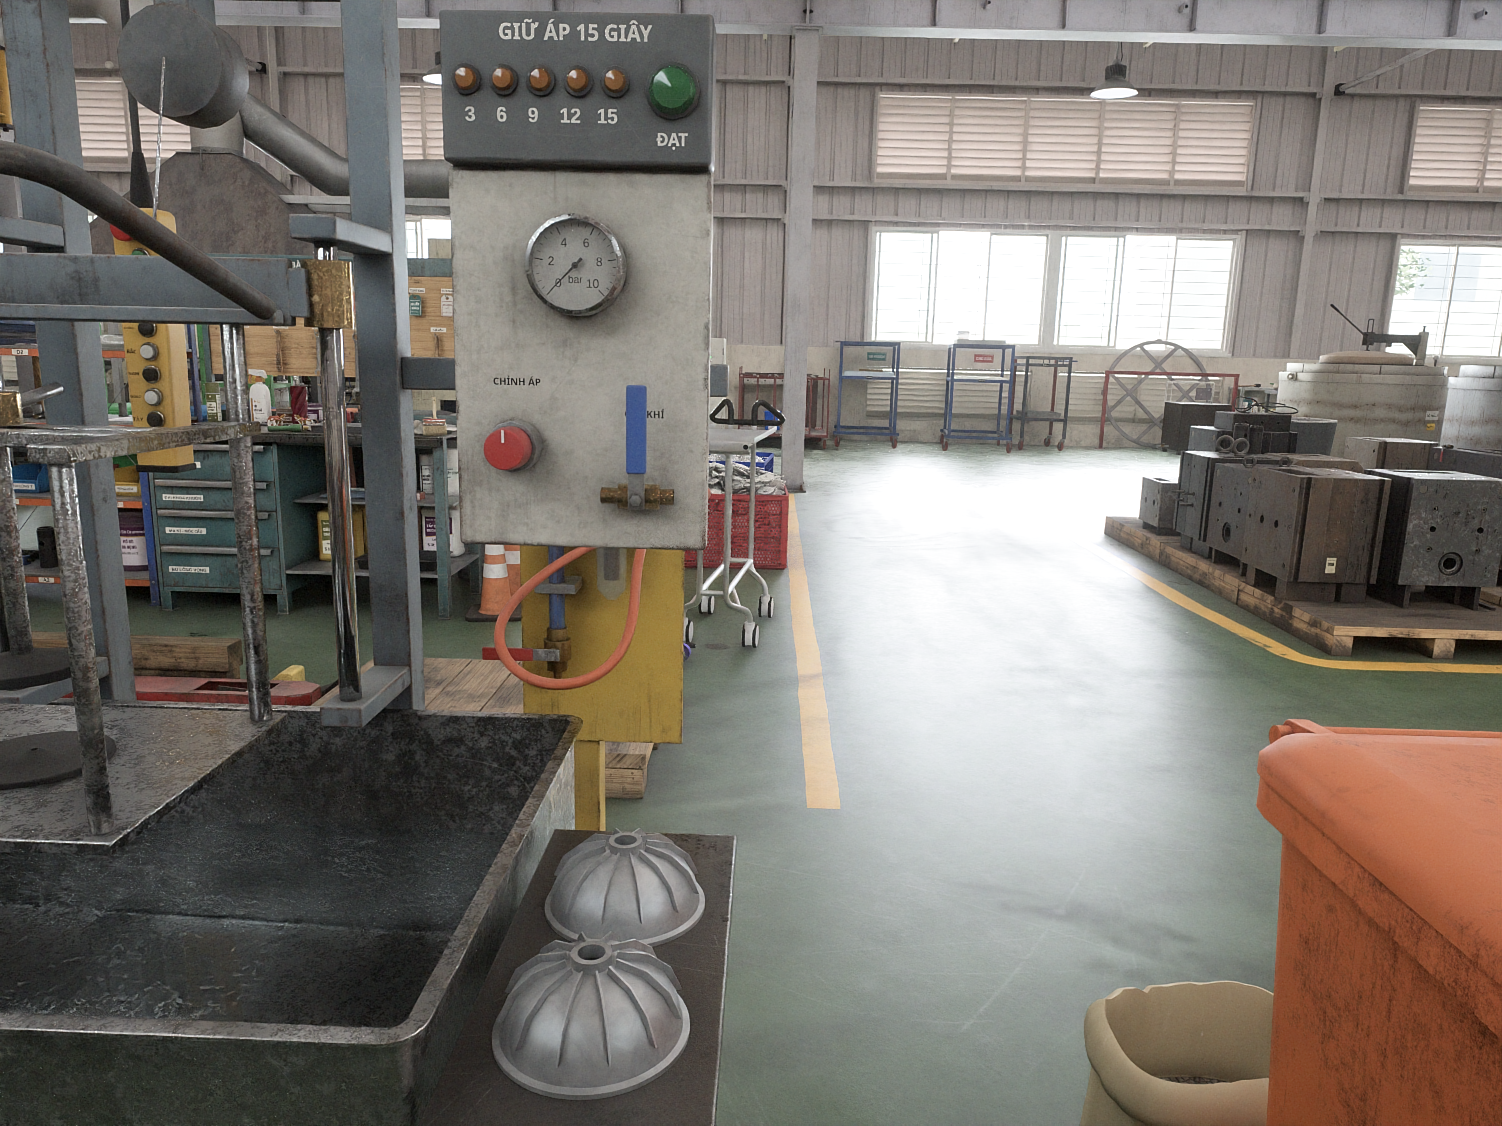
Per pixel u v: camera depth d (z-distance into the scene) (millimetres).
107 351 4609
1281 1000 992
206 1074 683
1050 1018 1953
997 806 2883
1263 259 15357
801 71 8809
